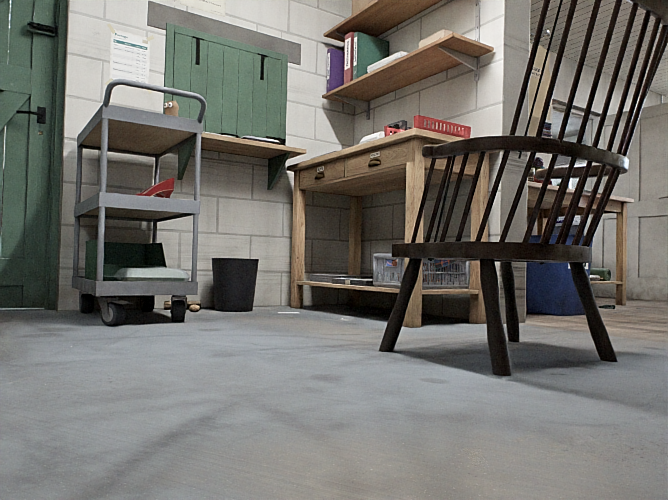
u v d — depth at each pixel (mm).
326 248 3654
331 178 3022
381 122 3528
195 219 2364
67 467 697
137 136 2543
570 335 2275
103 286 2150
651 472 731
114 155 2904
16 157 2803
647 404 1110
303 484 662
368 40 3352
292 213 3509
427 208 3132
